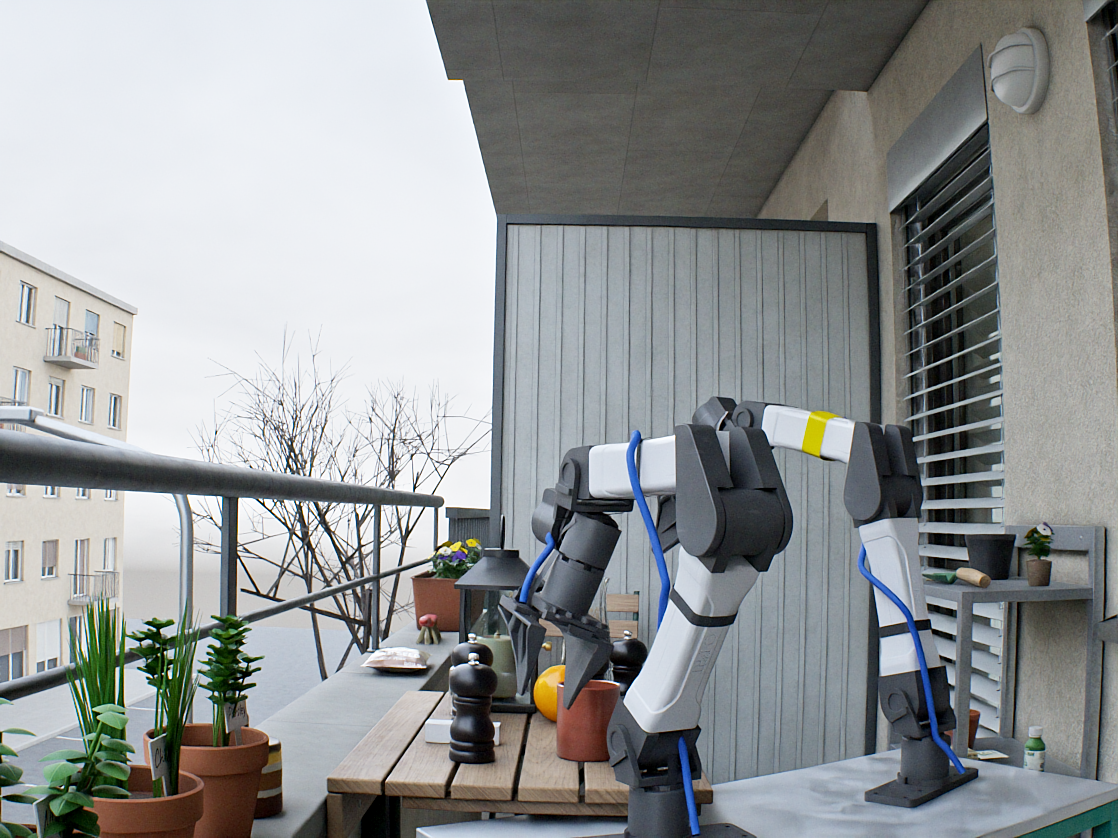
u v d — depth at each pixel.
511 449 3.750
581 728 1.328
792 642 3.683
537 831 1.167
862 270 3.809
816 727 3.653
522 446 3.755
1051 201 2.322
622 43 3.567
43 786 0.610
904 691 1.329
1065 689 2.186
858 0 3.164
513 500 3.737
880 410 3.748
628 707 1.113
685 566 1.049
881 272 3.757
